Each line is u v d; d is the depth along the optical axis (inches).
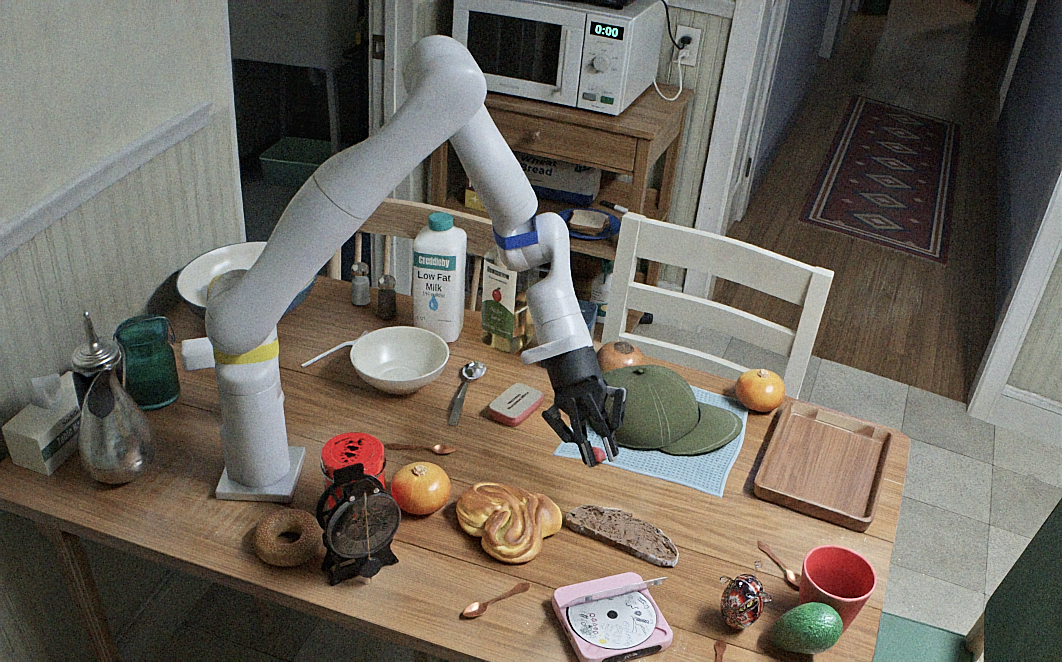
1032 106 164.99
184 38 62.52
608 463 65.49
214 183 73.37
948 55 248.77
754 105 138.22
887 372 131.80
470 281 124.40
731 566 60.77
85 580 66.67
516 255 55.29
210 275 72.78
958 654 73.11
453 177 117.68
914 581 105.83
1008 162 179.57
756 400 69.51
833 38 223.07
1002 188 175.92
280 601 55.98
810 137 186.57
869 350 134.86
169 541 56.89
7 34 47.42
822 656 57.00
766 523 63.64
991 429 126.55
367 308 74.64
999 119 208.86
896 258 155.18
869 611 59.76
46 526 62.04
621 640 54.83
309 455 62.98
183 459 61.57
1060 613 56.97
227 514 58.82
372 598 55.86
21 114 51.33
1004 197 170.03
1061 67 141.43
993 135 206.55
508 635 55.28
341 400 66.93
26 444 57.84
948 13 287.14
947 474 118.81
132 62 58.63
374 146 45.11
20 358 59.77
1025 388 122.83
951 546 110.30
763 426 70.25
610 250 110.00
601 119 98.01
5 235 53.44
